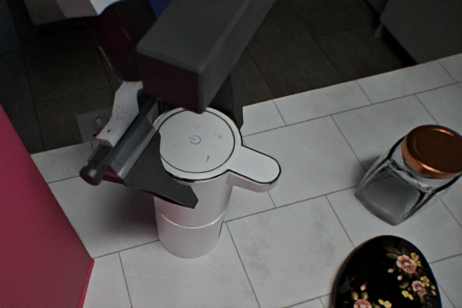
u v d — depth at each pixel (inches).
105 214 18.14
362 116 21.27
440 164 14.95
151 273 16.83
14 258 9.48
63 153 19.71
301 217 18.29
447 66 23.11
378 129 20.87
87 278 16.48
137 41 8.06
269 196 18.79
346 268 16.54
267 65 63.04
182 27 6.02
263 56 63.98
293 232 17.91
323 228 18.05
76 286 14.75
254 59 63.62
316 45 65.42
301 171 19.52
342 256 17.41
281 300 16.41
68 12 7.70
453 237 17.98
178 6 6.24
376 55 64.51
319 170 19.57
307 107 21.51
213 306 16.22
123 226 17.86
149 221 18.01
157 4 7.55
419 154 15.15
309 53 64.49
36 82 60.17
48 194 11.15
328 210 18.50
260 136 20.51
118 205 18.38
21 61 62.16
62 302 13.27
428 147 15.32
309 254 17.42
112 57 8.57
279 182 19.18
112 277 16.71
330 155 20.01
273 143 20.31
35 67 61.64
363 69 62.98
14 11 67.61
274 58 63.81
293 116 21.19
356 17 68.87
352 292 15.85
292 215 18.33
